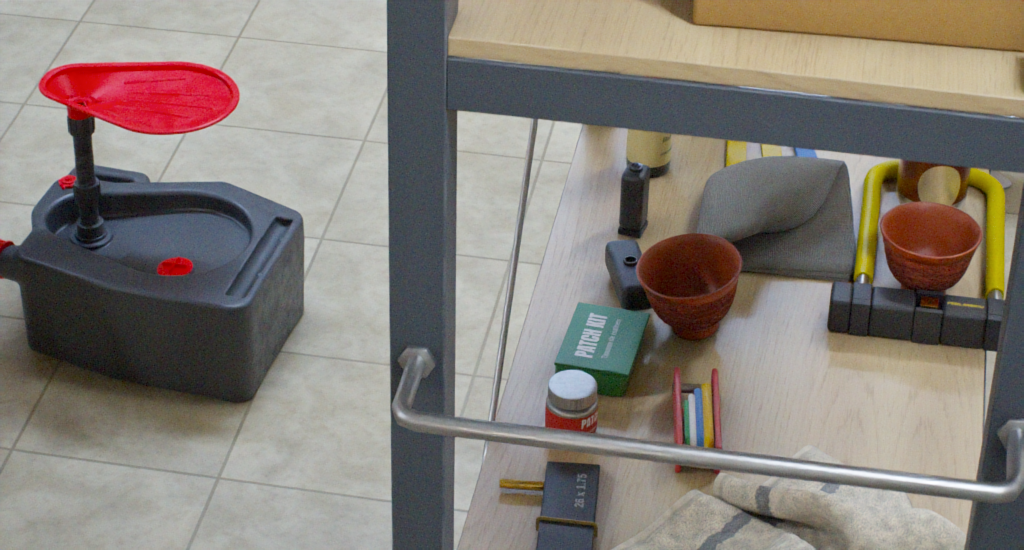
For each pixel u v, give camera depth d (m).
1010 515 1.472
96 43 4.400
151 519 3.313
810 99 1.341
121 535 3.284
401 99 1.388
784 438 1.967
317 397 3.545
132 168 4.051
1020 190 4.042
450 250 1.457
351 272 3.810
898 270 2.101
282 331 3.618
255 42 4.410
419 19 1.358
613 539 1.862
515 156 4.101
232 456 3.429
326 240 3.883
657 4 1.400
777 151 2.321
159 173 4.039
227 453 3.434
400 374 1.496
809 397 2.013
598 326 2.046
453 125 1.416
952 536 1.769
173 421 3.492
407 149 1.406
